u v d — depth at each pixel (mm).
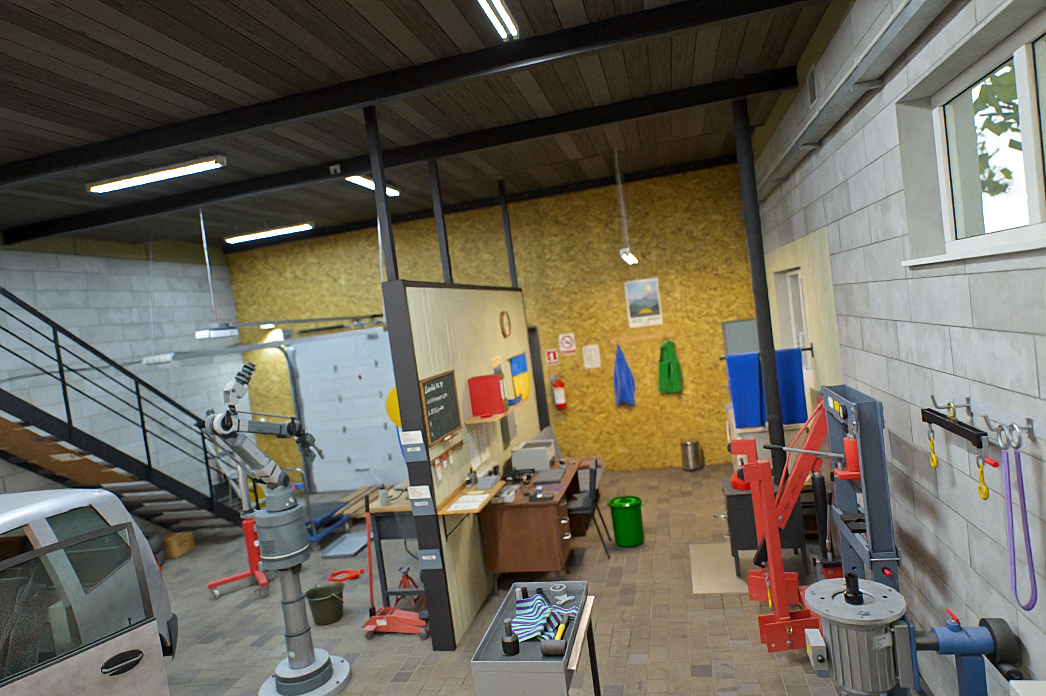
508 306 6707
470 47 3464
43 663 2694
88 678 2744
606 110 4788
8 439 5464
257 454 3786
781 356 5069
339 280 8956
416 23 3118
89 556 4094
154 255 8015
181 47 3048
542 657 2525
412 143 5088
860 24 3072
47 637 3890
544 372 8375
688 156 7383
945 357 2558
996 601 2366
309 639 3987
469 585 4642
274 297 9217
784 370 5072
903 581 3442
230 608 5427
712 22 3225
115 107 3643
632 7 3246
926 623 3157
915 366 2892
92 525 6766
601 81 4252
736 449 4117
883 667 2240
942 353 2582
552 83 4169
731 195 7666
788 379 5073
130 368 7467
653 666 3739
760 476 3507
